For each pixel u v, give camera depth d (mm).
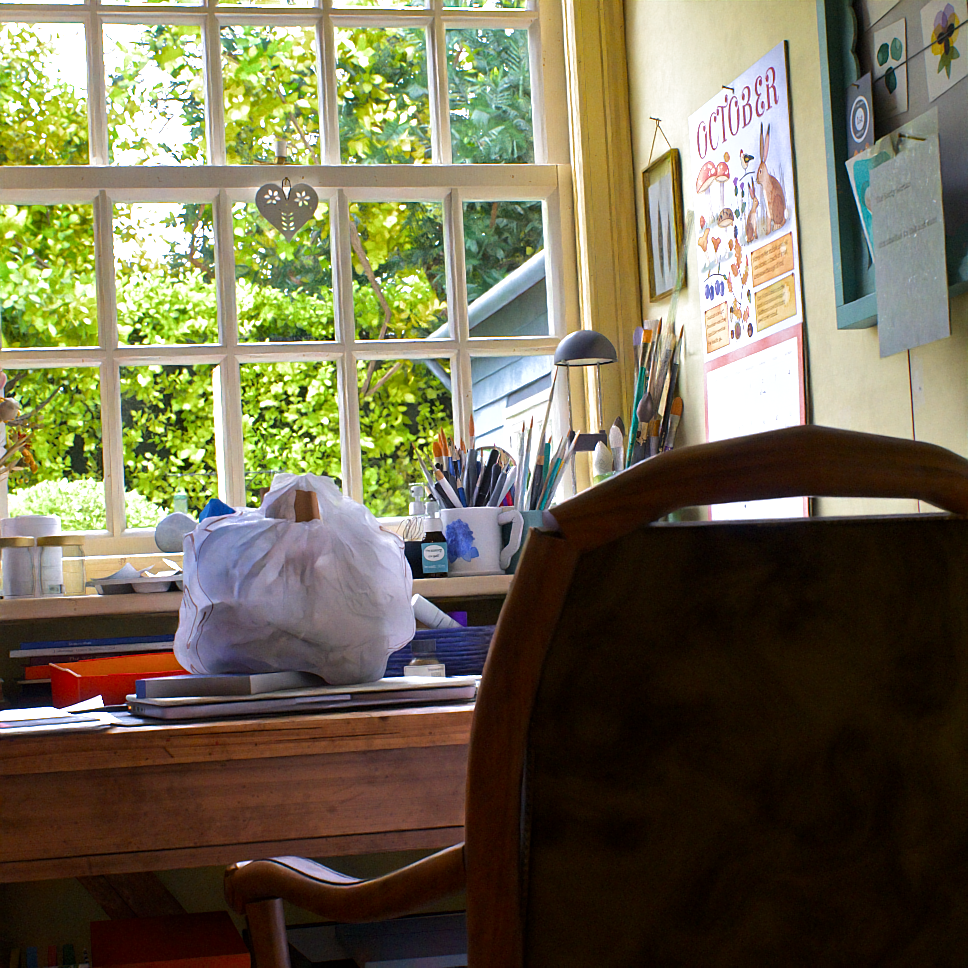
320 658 2022
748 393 2324
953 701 1438
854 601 1391
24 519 2440
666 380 2609
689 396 2554
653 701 1349
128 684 2215
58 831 1855
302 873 1494
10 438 2362
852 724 1410
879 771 1427
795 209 2169
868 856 1438
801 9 2138
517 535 2508
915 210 1792
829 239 2088
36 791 1854
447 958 1988
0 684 2257
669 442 2576
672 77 2570
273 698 1948
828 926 1438
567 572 1299
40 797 1854
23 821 1849
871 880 1443
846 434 1366
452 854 1358
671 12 2564
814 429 1357
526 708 1309
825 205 2095
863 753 1419
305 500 2115
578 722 1332
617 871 1365
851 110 1965
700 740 1368
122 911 2544
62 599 2334
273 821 1899
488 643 2408
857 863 1436
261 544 2027
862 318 1935
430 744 1909
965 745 1449
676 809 1372
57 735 1836
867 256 1954
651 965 1390
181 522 2658
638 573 1326
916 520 1396
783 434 1349
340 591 2032
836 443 1353
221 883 2587
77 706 2141
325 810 1911
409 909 1391
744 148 2313
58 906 2541
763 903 1414
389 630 2051
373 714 1905
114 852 1866
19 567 2438
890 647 1409
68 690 2214
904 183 1813
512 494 2621
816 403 2141
